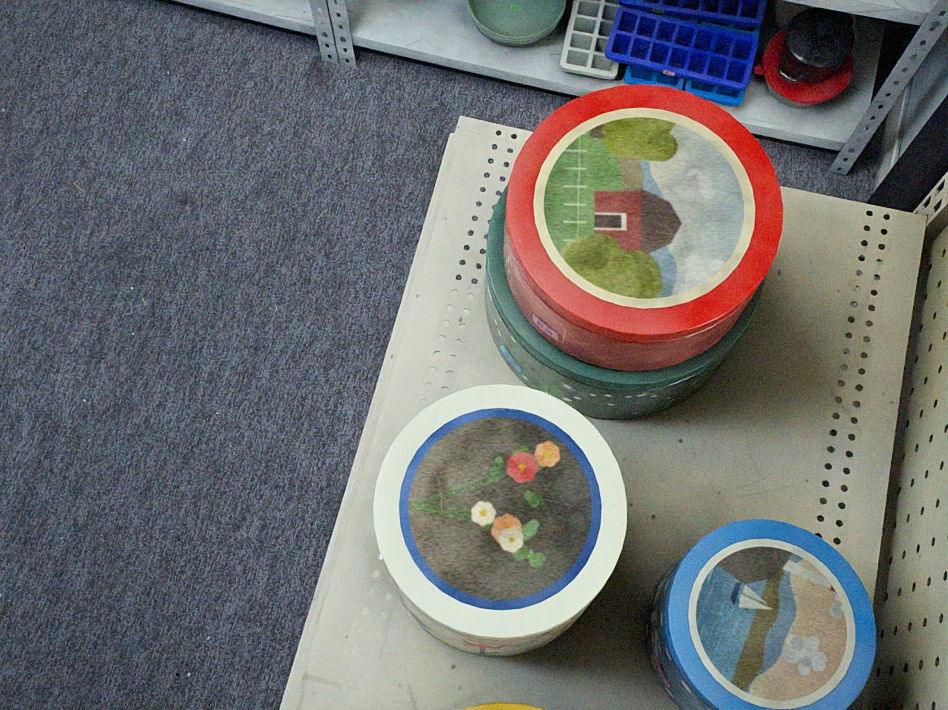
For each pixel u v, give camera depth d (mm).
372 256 2289
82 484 2135
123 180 2336
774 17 2301
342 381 2203
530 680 767
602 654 773
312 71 2423
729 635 679
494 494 674
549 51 2317
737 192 707
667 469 814
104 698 2017
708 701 669
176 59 2428
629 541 797
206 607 2065
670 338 686
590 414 817
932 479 766
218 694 2019
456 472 678
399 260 2287
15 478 2138
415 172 2350
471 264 864
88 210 2314
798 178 2353
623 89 730
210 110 2390
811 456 819
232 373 2207
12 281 2263
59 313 2243
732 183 709
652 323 679
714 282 688
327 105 2398
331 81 2416
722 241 697
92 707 2012
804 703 668
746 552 695
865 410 830
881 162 2337
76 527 2110
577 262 691
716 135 720
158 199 2324
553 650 773
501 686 766
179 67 2422
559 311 691
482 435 685
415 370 836
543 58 2312
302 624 2056
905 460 829
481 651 738
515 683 766
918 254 870
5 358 2212
